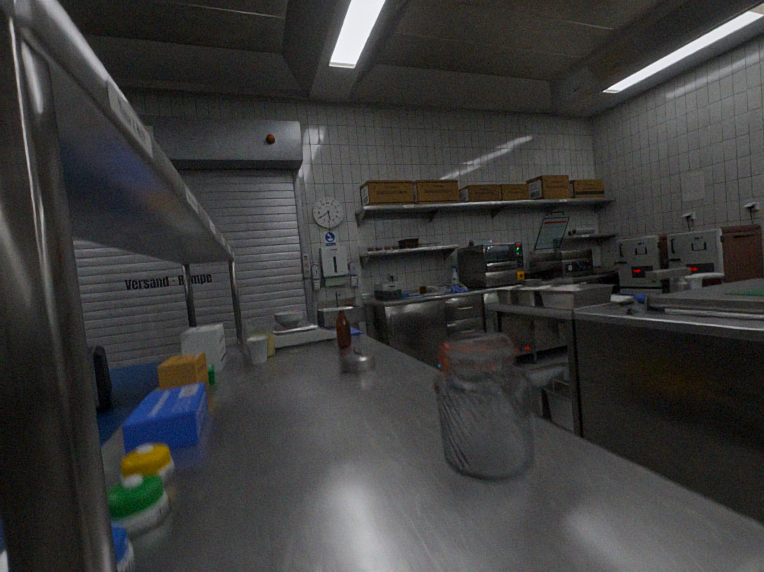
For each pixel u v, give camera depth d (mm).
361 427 706
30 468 160
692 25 3235
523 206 4555
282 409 847
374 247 4036
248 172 3545
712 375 1273
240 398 958
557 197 4504
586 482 472
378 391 907
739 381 1202
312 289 3812
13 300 157
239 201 3521
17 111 157
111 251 3177
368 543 404
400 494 485
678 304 1518
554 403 2118
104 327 3169
